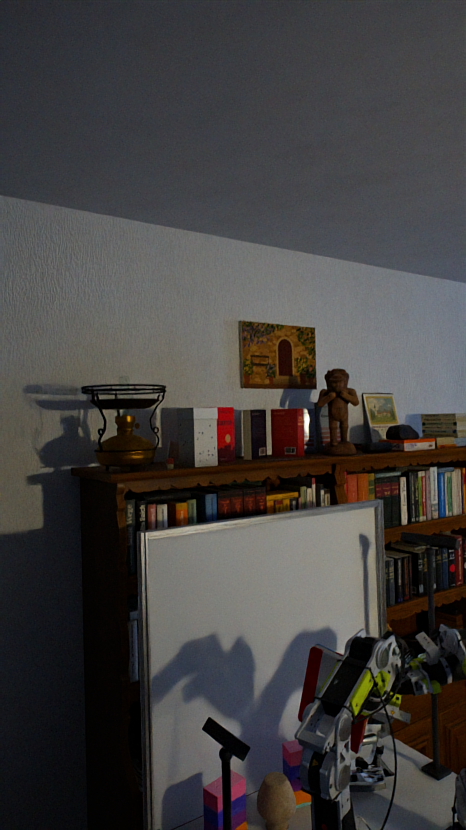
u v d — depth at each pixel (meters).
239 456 2.269
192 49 1.116
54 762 1.834
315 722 1.088
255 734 1.583
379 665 1.160
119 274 2.005
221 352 2.234
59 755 1.844
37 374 1.838
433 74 1.218
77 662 1.884
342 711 1.059
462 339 3.112
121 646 1.620
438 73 1.215
